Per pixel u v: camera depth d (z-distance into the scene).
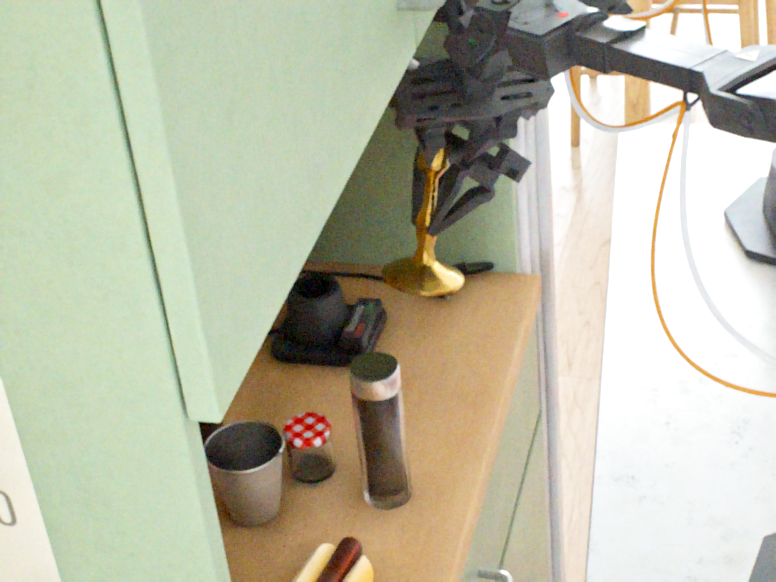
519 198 1.686
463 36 1.263
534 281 1.683
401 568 1.325
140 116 0.657
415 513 1.382
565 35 1.162
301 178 0.852
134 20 0.630
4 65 0.656
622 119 3.892
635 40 1.133
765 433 1.369
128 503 0.797
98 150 0.670
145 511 0.797
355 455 1.458
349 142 0.942
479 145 1.409
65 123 0.666
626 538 1.272
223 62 0.723
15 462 0.799
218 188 0.727
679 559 1.246
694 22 4.346
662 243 1.648
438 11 1.334
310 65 0.855
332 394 1.542
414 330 1.624
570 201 3.573
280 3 0.798
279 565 1.341
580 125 3.762
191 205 0.695
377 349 1.601
